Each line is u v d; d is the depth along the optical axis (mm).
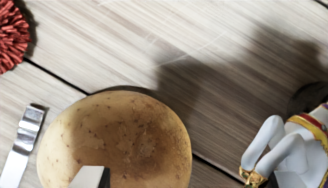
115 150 315
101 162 313
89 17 364
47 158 322
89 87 367
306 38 381
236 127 380
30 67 362
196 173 380
